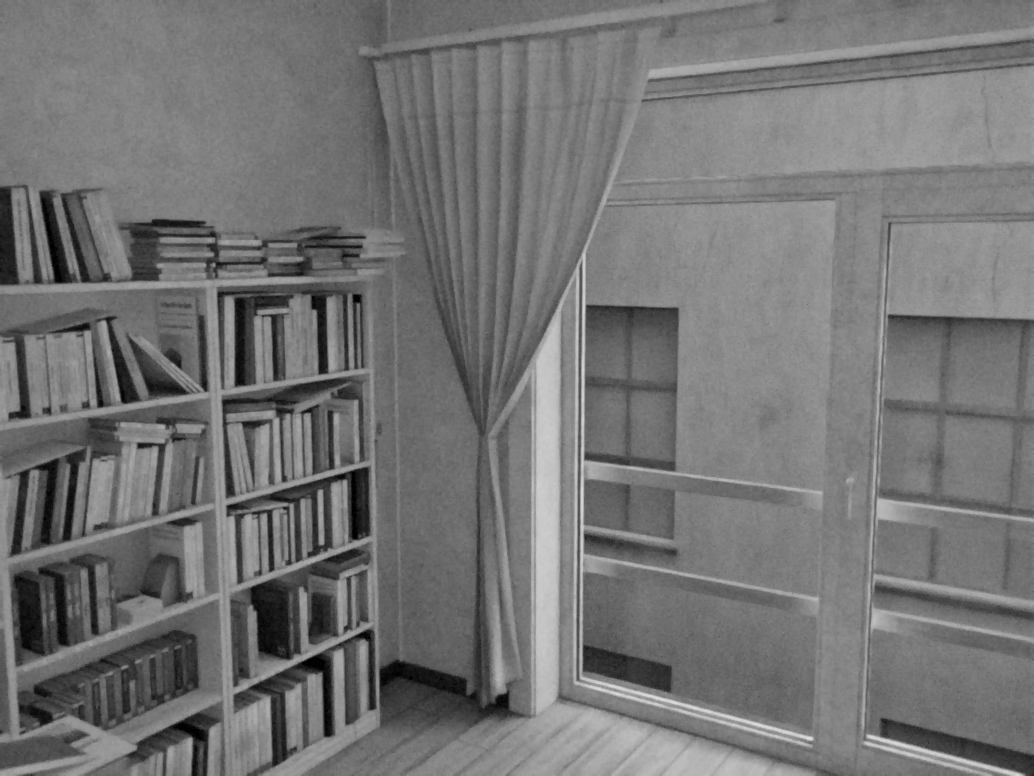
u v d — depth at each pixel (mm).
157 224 2873
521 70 3520
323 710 3582
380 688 4184
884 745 3405
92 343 2685
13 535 2547
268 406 3236
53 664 2881
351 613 3672
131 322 3014
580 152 3455
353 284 3635
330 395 3484
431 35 3799
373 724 3816
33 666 2600
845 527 3366
